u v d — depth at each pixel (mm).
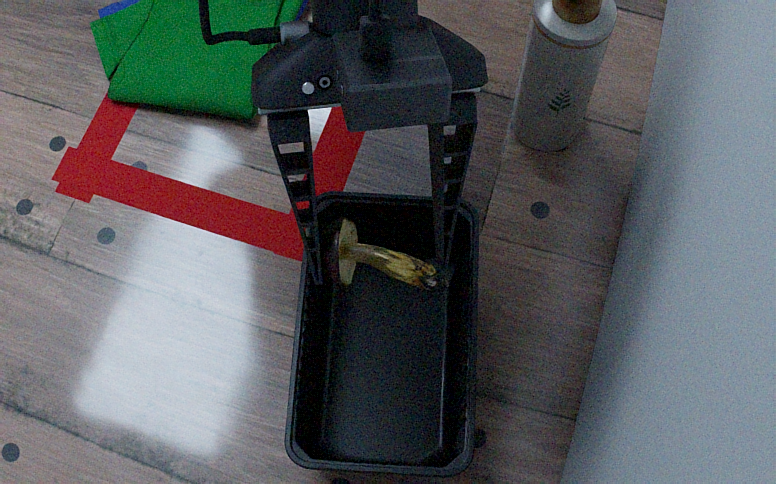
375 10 368
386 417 620
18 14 789
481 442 613
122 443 604
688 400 317
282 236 687
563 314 661
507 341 650
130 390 623
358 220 647
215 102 721
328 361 639
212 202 700
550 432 617
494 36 784
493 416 622
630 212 669
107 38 770
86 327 646
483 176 717
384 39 378
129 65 747
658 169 581
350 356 641
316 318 631
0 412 609
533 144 724
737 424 248
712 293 332
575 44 608
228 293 663
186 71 738
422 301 664
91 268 669
